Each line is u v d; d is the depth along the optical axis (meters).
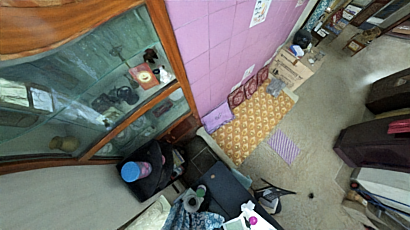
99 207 0.459
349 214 1.529
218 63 0.829
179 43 0.484
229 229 0.958
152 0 0.275
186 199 1.027
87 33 0.230
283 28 1.129
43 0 0.169
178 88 0.693
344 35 3.381
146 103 0.598
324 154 1.913
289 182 1.762
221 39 0.649
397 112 1.889
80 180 0.466
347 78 2.597
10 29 0.172
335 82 2.521
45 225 0.303
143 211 0.797
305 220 1.540
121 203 0.594
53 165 0.391
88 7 0.198
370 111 2.253
